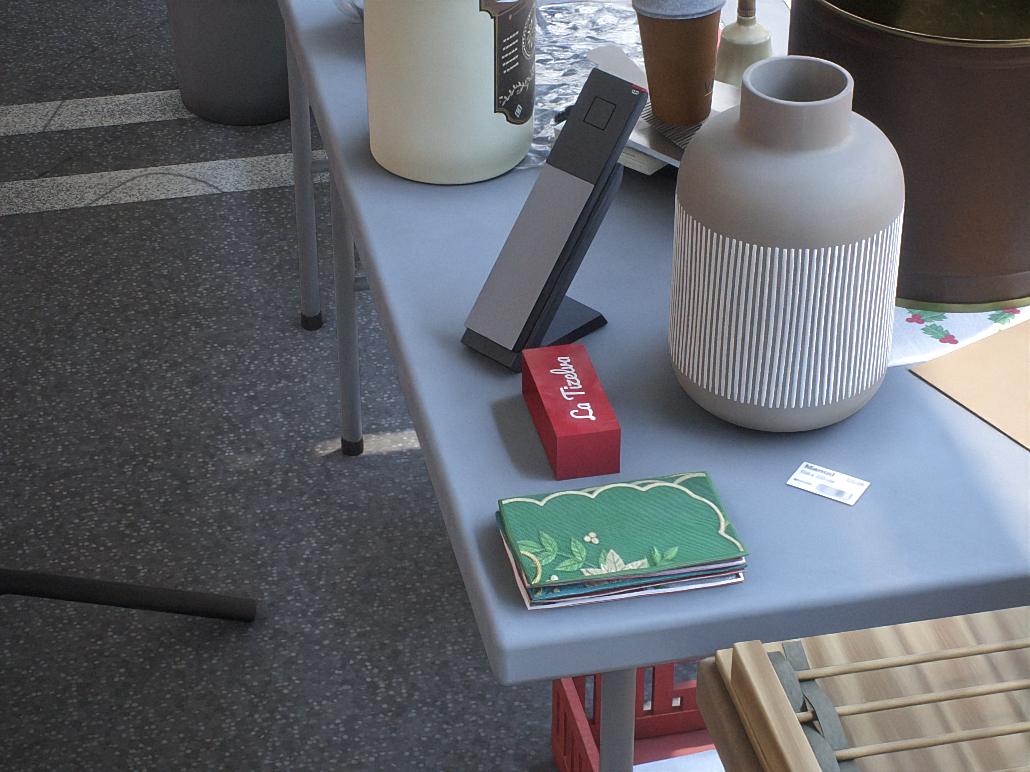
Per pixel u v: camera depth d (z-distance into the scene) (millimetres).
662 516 1598
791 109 1599
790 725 1403
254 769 2523
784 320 1642
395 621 2726
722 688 1491
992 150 1779
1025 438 1713
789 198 1600
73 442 3019
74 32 4006
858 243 1620
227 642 2695
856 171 1613
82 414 3071
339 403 3092
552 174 1789
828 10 1777
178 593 2674
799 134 1609
